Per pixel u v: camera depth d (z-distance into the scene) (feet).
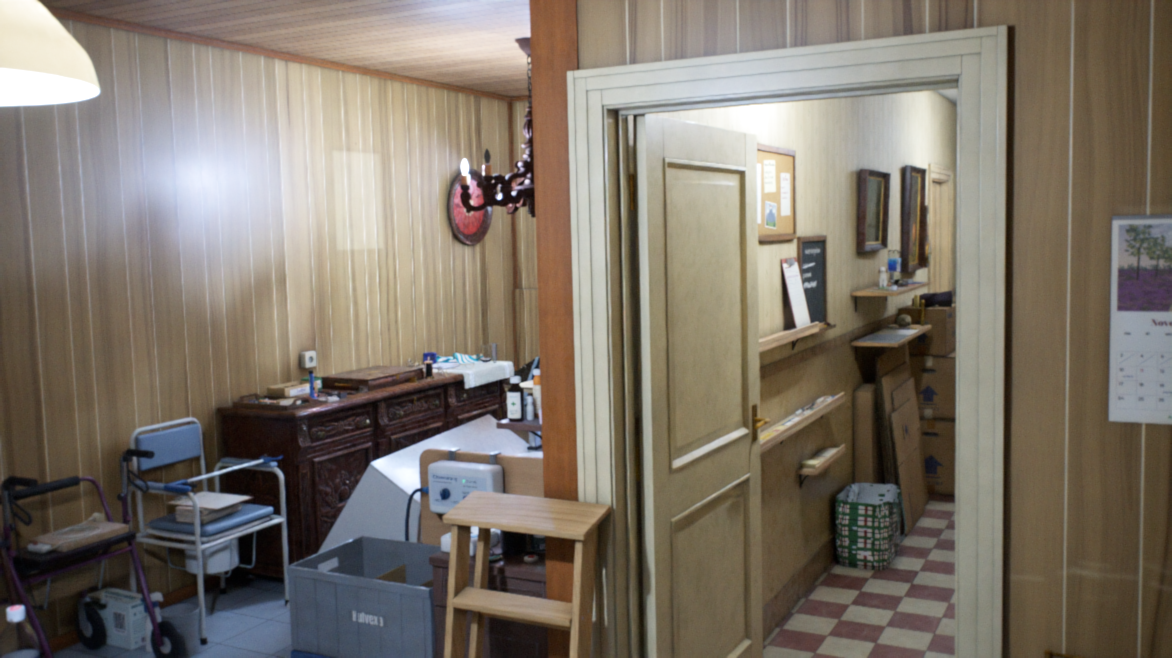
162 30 16.031
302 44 17.636
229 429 17.228
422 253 22.178
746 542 12.200
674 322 10.325
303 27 16.221
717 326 11.293
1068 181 7.643
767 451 14.474
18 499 13.384
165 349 16.309
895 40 8.038
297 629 11.935
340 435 17.615
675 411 10.390
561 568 9.890
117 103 15.466
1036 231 7.770
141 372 15.921
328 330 19.617
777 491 14.920
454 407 20.366
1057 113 7.636
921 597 15.955
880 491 18.366
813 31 8.388
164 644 14.024
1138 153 7.423
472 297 23.892
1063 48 7.581
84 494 15.088
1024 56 7.703
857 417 18.888
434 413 19.954
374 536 13.846
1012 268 7.868
